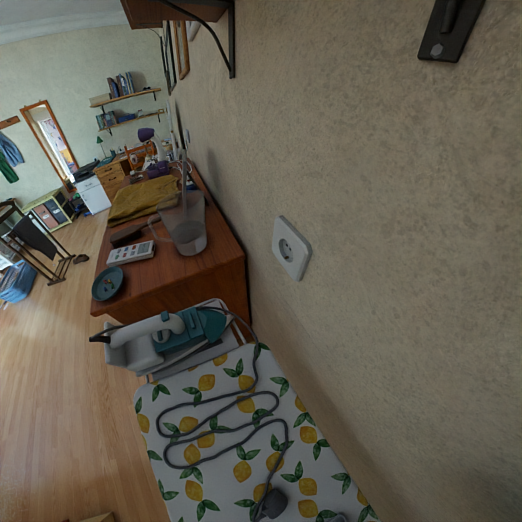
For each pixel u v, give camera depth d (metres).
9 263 1.159
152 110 1.933
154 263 0.434
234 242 0.499
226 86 0.247
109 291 0.355
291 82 0.129
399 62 0.052
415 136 0.070
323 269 0.213
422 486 0.098
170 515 0.117
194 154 0.877
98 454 0.481
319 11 0.063
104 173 1.776
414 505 0.108
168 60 0.850
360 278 0.160
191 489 0.156
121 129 1.866
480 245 0.057
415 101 0.059
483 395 0.055
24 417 0.438
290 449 0.223
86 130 1.539
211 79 0.292
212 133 0.430
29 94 0.773
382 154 0.096
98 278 0.362
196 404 0.271
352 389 0.228
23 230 0.829
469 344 0.068
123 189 0.650
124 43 1.032
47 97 0.928
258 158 0.257
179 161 0.960
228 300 0.645
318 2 0.058
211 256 0.461
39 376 0.654
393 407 0.146
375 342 0.161
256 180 0.293
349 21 0.055
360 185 0.124
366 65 0.068
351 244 0.157
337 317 0.217
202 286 0.505
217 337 0.359
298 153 0.174
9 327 0.795
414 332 0.113
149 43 1.181
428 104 0.054
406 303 0.116
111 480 0.407
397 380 0.137
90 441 0.516
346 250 0.166
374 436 0.193
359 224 0.140
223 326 0.377
